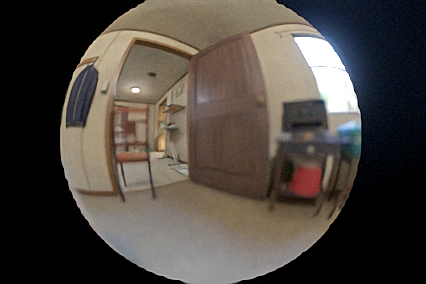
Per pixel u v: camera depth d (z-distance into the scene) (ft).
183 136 7.768
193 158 4.393
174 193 3.313
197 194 3.347
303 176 1.718
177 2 1.220
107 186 2.120
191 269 0.526
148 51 4.277
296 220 1.312
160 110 13.477
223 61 3.458
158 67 6.239
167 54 5.020
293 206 1.899
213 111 3.756
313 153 1.503
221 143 3.577
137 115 12.965
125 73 5.705
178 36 3.654
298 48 1.955
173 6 1.453
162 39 3.367
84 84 1.228
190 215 2.192
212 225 1.833
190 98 4.513
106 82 2.028
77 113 1.206
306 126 2.070
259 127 2.790
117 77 2.364
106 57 1.720
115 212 1.458
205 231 1.631
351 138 0.530
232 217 2.087
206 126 3.972
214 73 3.726
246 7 1.559
